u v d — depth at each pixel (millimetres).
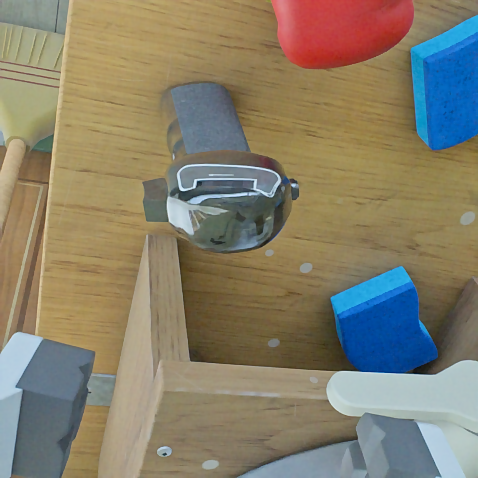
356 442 111
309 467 306
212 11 323
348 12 256
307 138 380
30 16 1051
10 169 779
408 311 453
